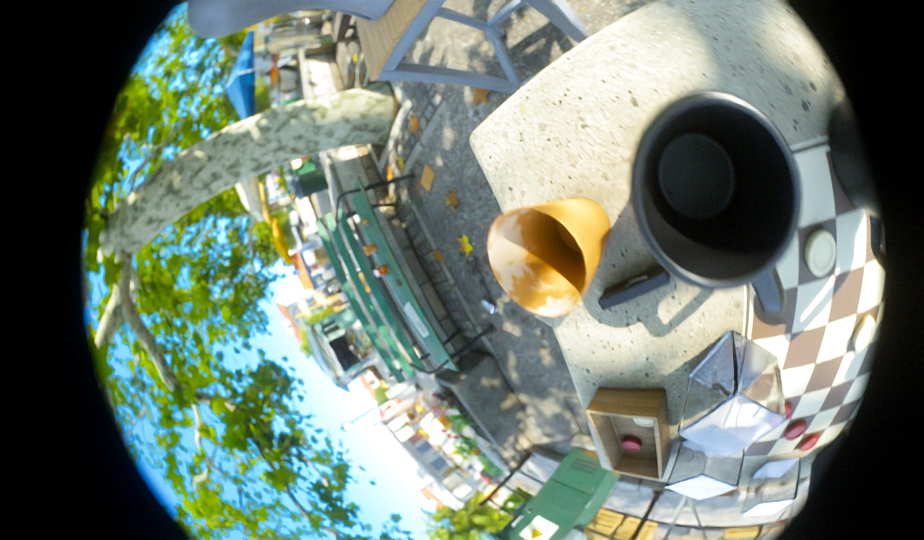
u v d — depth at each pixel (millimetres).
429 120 1332
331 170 1856
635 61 103
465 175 1319
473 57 888
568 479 1177
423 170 1592
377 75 380
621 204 170
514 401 1952
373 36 311
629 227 173
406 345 1778
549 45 638
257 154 982
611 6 379
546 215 200
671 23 62
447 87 1096
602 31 105
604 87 133
